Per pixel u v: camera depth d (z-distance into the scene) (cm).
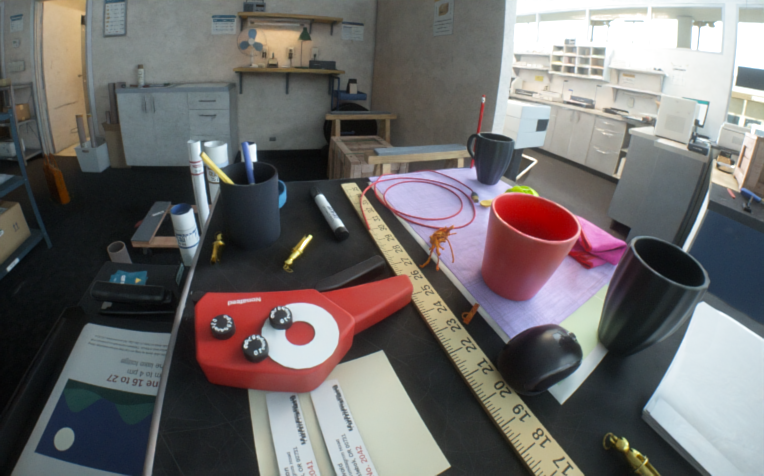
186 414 10.0
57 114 231.8
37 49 188.0
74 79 266.6
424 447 9.3
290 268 27.4
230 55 263.4
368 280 24.8
